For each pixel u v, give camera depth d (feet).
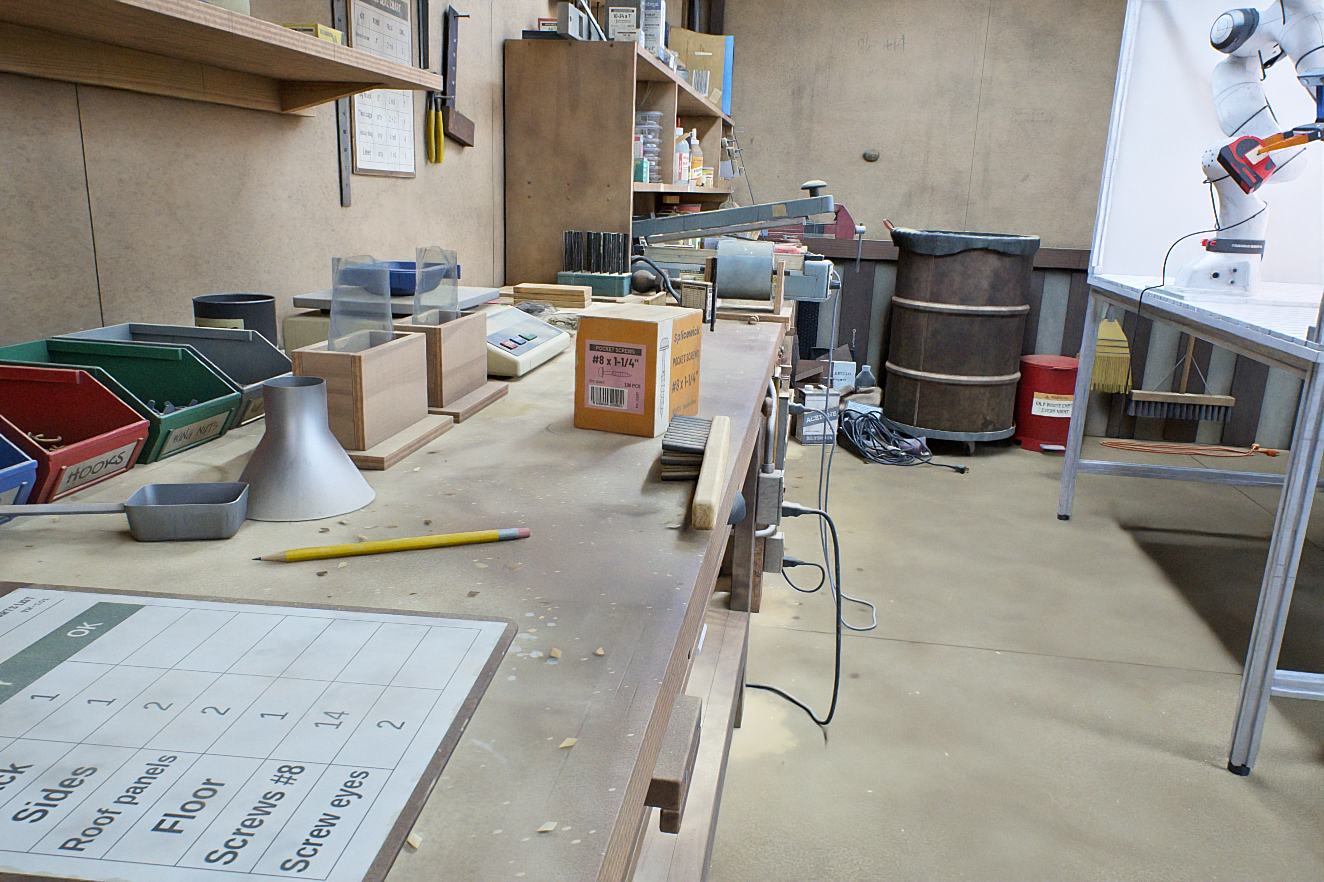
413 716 1.387
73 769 1.236
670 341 3.050
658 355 2.970
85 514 2.179
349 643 1.597
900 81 14.798
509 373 3.800
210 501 2.162
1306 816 6.005
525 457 2.767
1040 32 14.339
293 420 2.220
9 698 1.394
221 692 1.432
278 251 4.258
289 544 2.049
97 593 1.753
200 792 1.199
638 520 2.279
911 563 9.923
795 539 10.482
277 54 3.182
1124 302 9.668
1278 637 6.147
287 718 1.370
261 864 1.078
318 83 4.029
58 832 1.118
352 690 1.451
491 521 2.234
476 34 6.400
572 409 3.383
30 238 2.917
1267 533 11.268
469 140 6.248
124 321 3.341
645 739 1.396
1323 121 7.058
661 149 8.801
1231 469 13.996
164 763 1.255
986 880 5.331
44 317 2.993
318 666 1.518
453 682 1.485
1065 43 14.324
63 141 3.015
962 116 14.786
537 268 7.277
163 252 3.513
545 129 7.013
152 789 1.202
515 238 7.246
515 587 1.874
